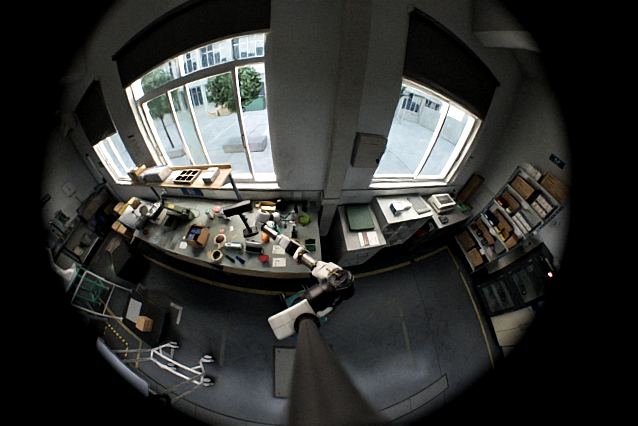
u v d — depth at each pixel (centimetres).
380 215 131.7
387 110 85.4
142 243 127.1
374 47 56.5
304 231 116.0
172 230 97.1
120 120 58.2
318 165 117.7
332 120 92.0
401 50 54.6
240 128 98.8
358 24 41.5
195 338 58.9
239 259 82.4
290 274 131.1
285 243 76.9
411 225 132.4
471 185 135.0
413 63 57.9
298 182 129.6
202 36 42.8
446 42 39.3
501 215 77.1
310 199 146.2
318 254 99.0
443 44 41.3
